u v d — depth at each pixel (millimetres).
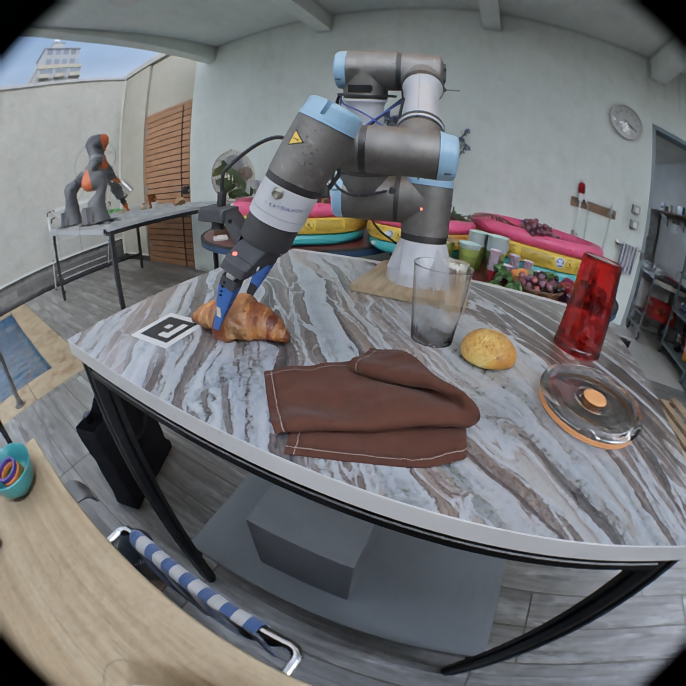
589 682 380
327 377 348
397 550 800
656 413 302
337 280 644
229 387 328
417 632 576
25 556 167
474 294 631
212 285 595
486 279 1326
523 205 2044
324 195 320
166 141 3107
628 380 374
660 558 145
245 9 1530
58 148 2457
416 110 330
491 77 1667
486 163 2024
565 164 1752
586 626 594
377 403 300
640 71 981
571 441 273
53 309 2624
